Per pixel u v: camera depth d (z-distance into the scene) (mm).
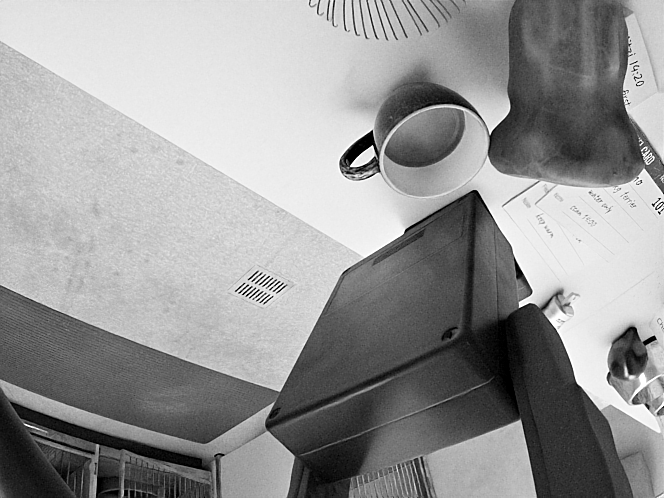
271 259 1674
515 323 118
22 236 1420
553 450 80
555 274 454
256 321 1909
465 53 280
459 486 2809
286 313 1900
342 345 138
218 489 2644
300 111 294
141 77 260
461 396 105
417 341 110
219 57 260
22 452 109
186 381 2151
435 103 243
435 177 297
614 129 219
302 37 260
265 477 2424
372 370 113
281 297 1823
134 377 2077
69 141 1223
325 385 124
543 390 94
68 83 1105
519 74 246
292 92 284
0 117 1118
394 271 161
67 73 247
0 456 101
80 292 1645
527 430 90
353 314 153
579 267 453
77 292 1643
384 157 289
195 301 1770
